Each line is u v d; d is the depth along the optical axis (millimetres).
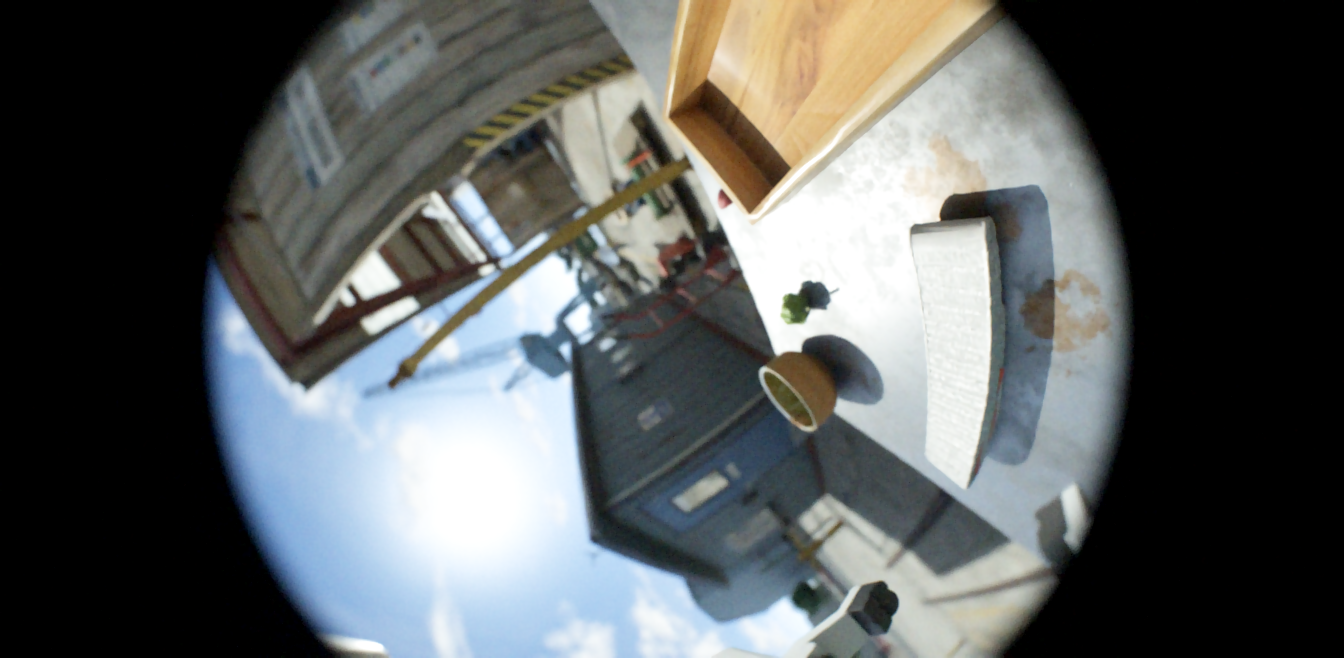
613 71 1041
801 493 3641
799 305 308
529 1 740
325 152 601
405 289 2068
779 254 321
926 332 146
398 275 2421
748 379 2881
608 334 5920
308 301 776
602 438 3291
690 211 2412
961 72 57
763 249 345
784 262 322
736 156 239
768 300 419
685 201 2309
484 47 774
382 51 539
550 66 934
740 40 142
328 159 625
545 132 5956
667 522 2690
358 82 549
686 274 3759
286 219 585
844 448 2448
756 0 105
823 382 336
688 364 3652
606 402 3897
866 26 74
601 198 5373
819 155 134
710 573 3387
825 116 142
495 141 1013
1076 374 59
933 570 1621
